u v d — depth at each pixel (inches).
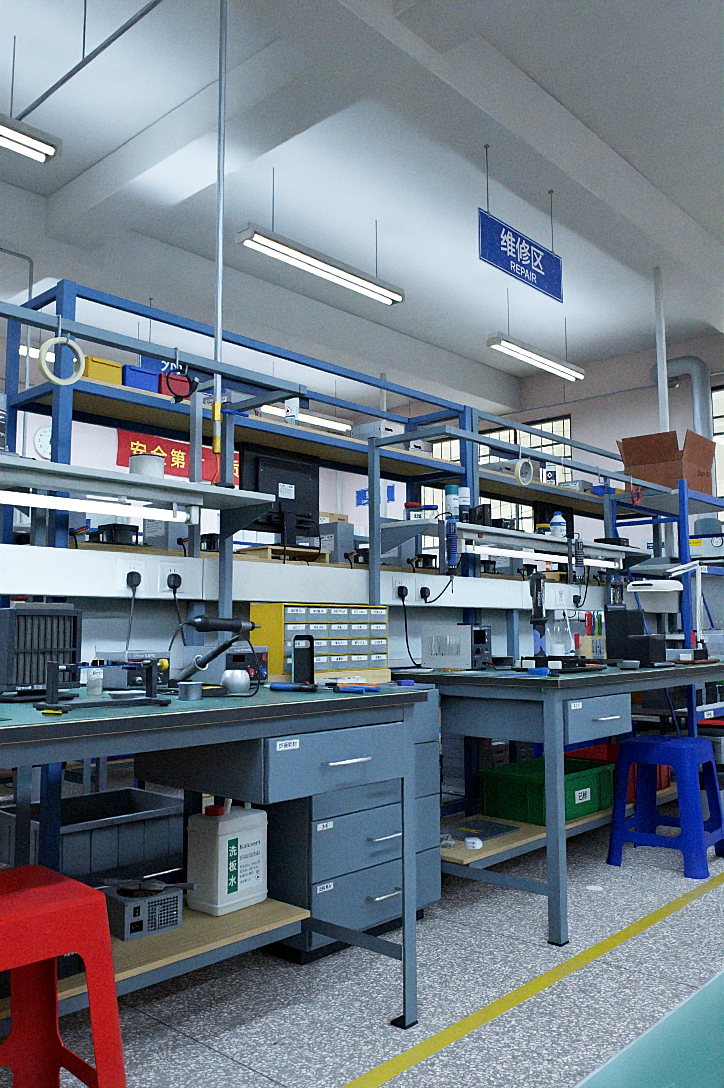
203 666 75.59
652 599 185.86
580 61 150.89
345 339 268.92
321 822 91.08
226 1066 69.48
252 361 320.14
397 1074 68.07
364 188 194.72
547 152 157.64
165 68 152.30
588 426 321.30
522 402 341.66
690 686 158.78
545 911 107.72
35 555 84.25
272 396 95.53
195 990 84.38
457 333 290.86
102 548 96.77
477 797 141.08
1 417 78.05
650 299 261.11
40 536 89.38
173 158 164.34
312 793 69.08
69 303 93.29
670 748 126.35
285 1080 67.28
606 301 262.68
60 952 53.15
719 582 280.69
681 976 87.01
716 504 174.11
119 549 98.36
